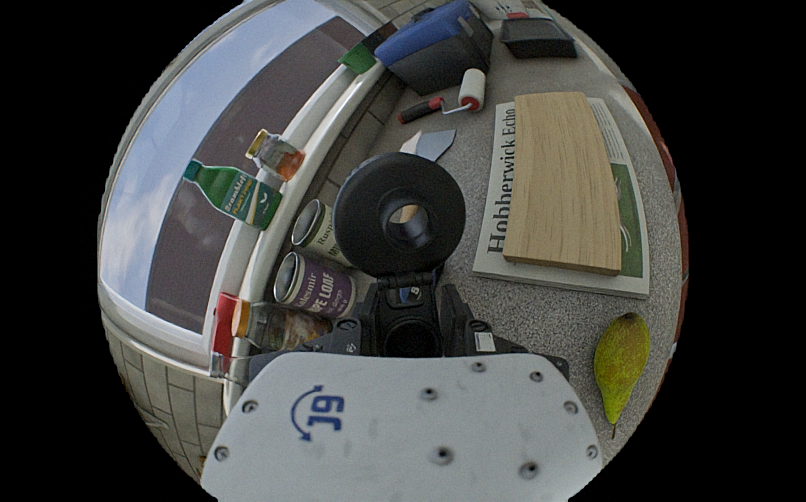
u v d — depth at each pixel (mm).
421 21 251
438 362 63
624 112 118
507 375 52
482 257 225
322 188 463
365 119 500
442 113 385
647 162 100
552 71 224
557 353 149
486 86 328
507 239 194
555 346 153
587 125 150
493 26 531
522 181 199
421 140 376
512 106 257
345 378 55
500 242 217
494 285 218
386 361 64
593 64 145
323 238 311
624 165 124
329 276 322
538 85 242
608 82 128
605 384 82
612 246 119
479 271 223
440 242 119
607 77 126
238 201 310
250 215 332
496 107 279
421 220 109
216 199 284
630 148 121
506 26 295
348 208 104
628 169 120
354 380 54
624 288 112
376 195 102
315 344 90
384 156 97
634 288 103
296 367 58
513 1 312
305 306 304
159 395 198
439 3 601
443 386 51
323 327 344
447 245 120
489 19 594
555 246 159
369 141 522
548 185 177
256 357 79
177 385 248
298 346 86
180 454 162
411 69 382
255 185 327
